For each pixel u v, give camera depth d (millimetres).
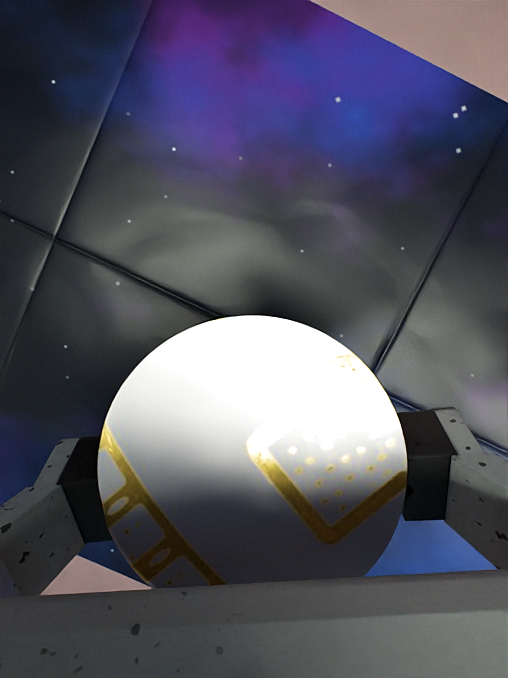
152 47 222
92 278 237
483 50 222
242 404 93
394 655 54
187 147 228
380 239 233
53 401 245
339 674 53
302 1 219
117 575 259
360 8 220
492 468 88
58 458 106
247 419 93
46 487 98
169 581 94
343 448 93
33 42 222
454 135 226
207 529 93
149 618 61
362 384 92
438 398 244
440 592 60
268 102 225
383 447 92
